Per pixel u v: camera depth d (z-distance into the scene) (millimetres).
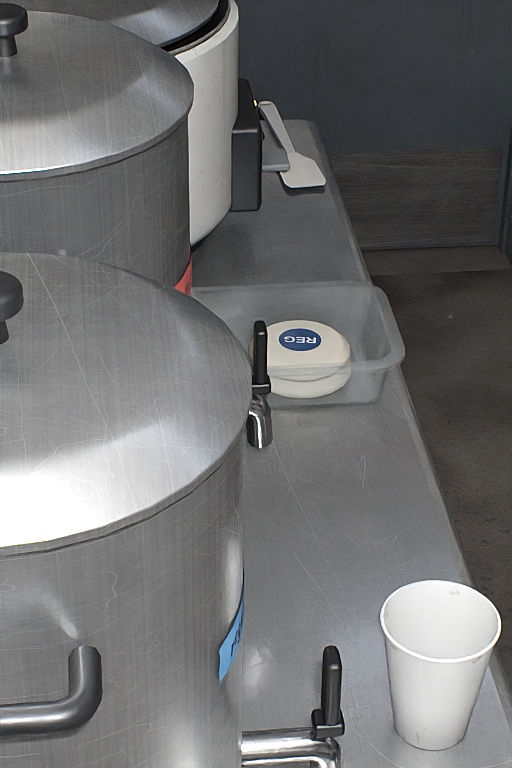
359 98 3495
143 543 776
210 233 1928
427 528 1459
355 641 1334
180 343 839
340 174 3592
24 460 753
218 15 1771
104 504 752
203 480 787
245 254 1885
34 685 793
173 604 814
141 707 834
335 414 1610
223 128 1784
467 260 3692
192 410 801
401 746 1236
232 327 1748
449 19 3416
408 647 1252
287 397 1635
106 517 750
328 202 1997
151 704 838
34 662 784
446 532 1456
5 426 772
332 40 3413
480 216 3692
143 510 758
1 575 750
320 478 1521
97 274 898
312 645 1330
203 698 877
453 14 3410
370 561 1420
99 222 1106
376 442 1571
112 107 1099
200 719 882
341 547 1436
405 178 3616
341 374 1635
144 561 783
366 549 1434
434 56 3459
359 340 1728
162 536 784
